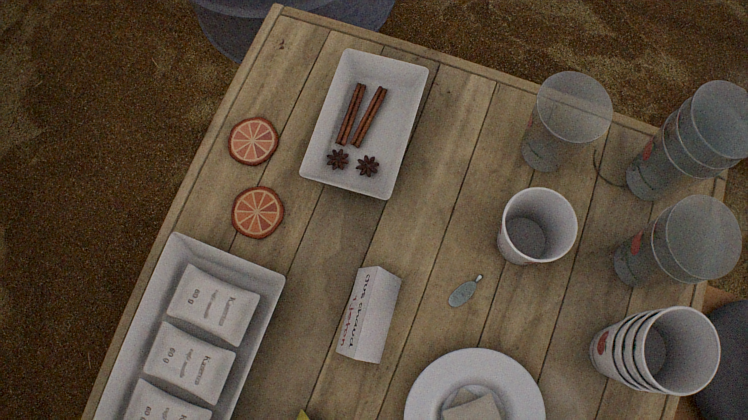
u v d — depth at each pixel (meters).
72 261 1.348
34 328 1.300
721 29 1.493
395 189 0.586
